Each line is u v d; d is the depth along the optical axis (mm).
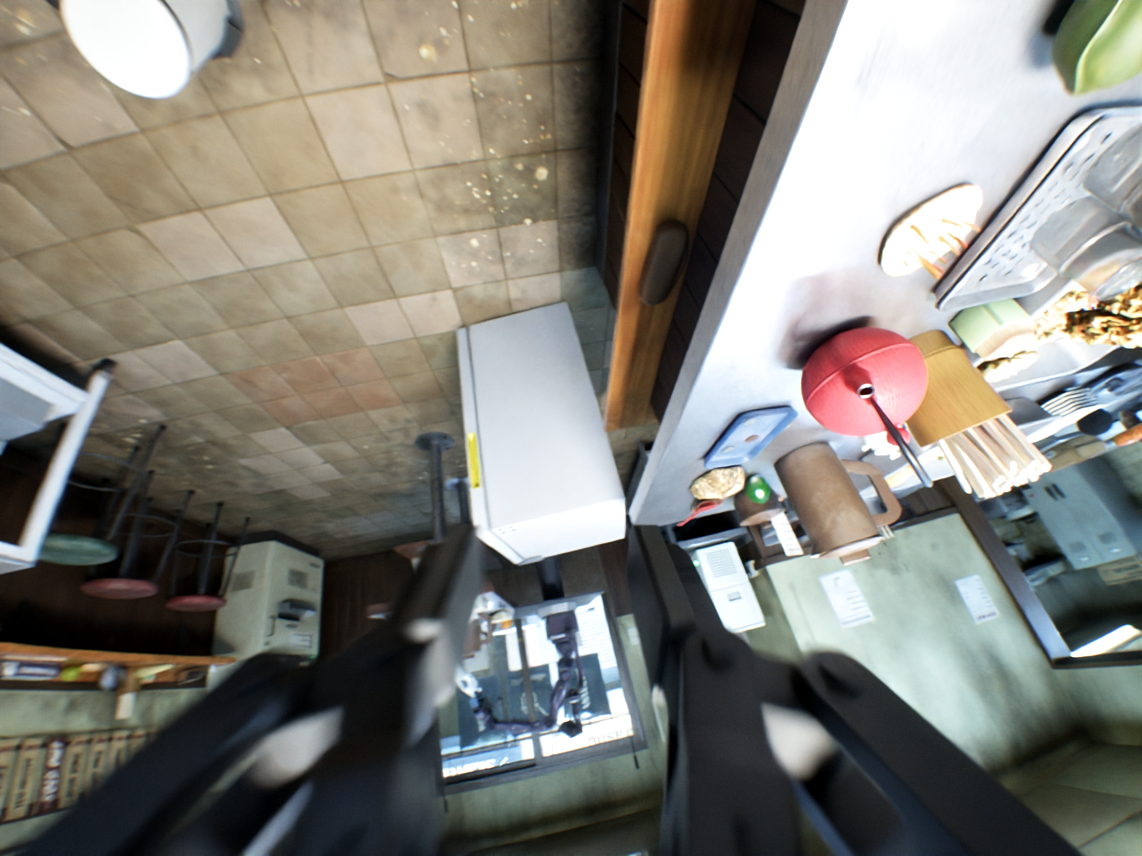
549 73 897
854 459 918
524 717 3128
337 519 2826
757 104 443
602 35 851
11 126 701
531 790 2737
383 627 68
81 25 477
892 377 382
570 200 1184
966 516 2280
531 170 1085
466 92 896
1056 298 404
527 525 1144
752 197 299
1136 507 3100
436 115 923
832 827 54
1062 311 459
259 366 1471
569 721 1619
